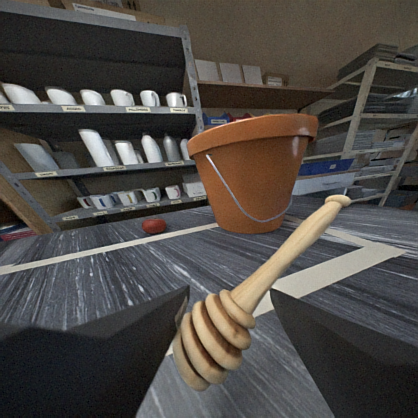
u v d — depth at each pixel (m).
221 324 0.054
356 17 0.994
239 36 0.845
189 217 0.462
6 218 0.824
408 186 1.660
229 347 0.052
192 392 0.088
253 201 0.238
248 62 0.913
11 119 0.538
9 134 0.618
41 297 0.181
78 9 0.444
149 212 1.138
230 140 0.179
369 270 0.168
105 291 0.179
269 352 0.103
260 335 0.114
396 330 0.108
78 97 0.750
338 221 0.311
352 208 0.382
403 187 1.612
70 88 0.713
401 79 0.983
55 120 0.582
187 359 0.052
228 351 0.050
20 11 0.384
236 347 0.055
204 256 0.233
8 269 0.258
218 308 0.060
